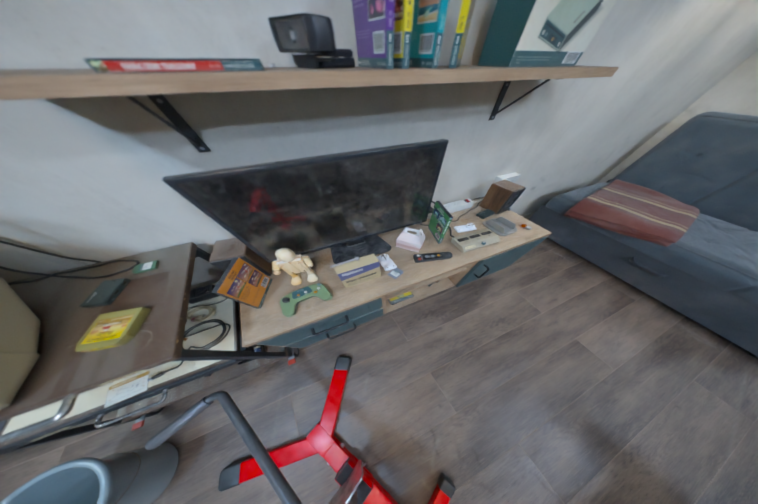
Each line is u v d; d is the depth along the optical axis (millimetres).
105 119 352
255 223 492
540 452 708
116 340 380
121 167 415
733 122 1008
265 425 755
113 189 440
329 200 523
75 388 341
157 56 319
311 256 761
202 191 381
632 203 1163
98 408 493
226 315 671
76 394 343
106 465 524
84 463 521
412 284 674
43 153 357
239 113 416
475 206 1022
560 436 738
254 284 582
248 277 558
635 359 928
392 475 667
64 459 689
